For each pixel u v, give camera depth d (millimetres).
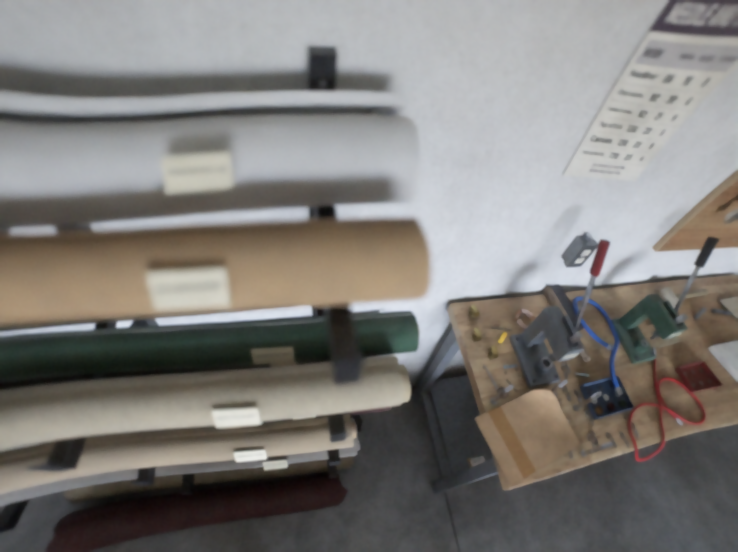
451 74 597
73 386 579
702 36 599
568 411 1034
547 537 1541
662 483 1760
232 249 370
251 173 449
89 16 429
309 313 1161
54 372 626
